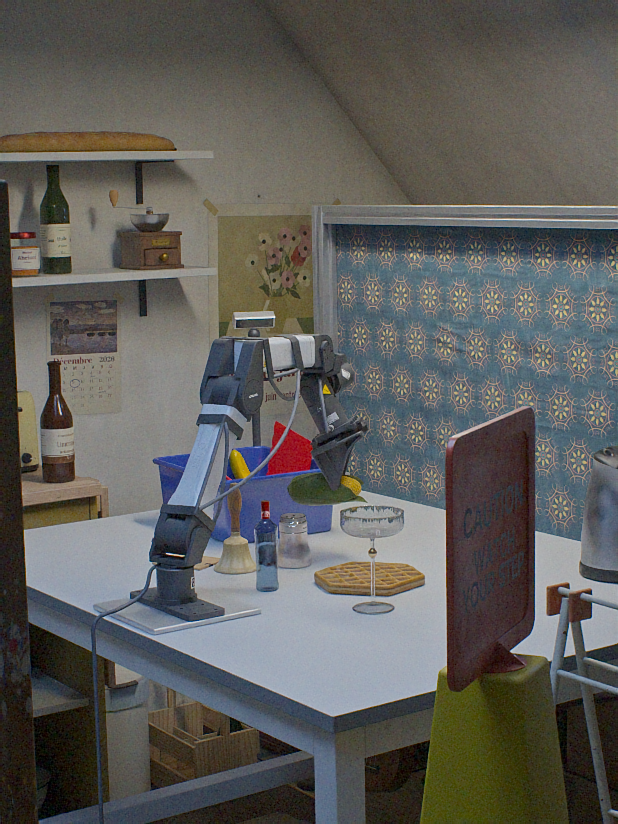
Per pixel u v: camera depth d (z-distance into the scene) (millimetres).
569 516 3134
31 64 3977
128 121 4147
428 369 3437
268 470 3458
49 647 3799
